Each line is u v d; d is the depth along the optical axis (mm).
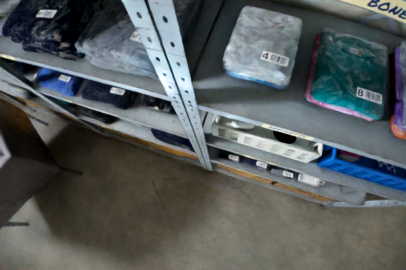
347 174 775
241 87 533
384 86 460
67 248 1577
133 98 935
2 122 1218
